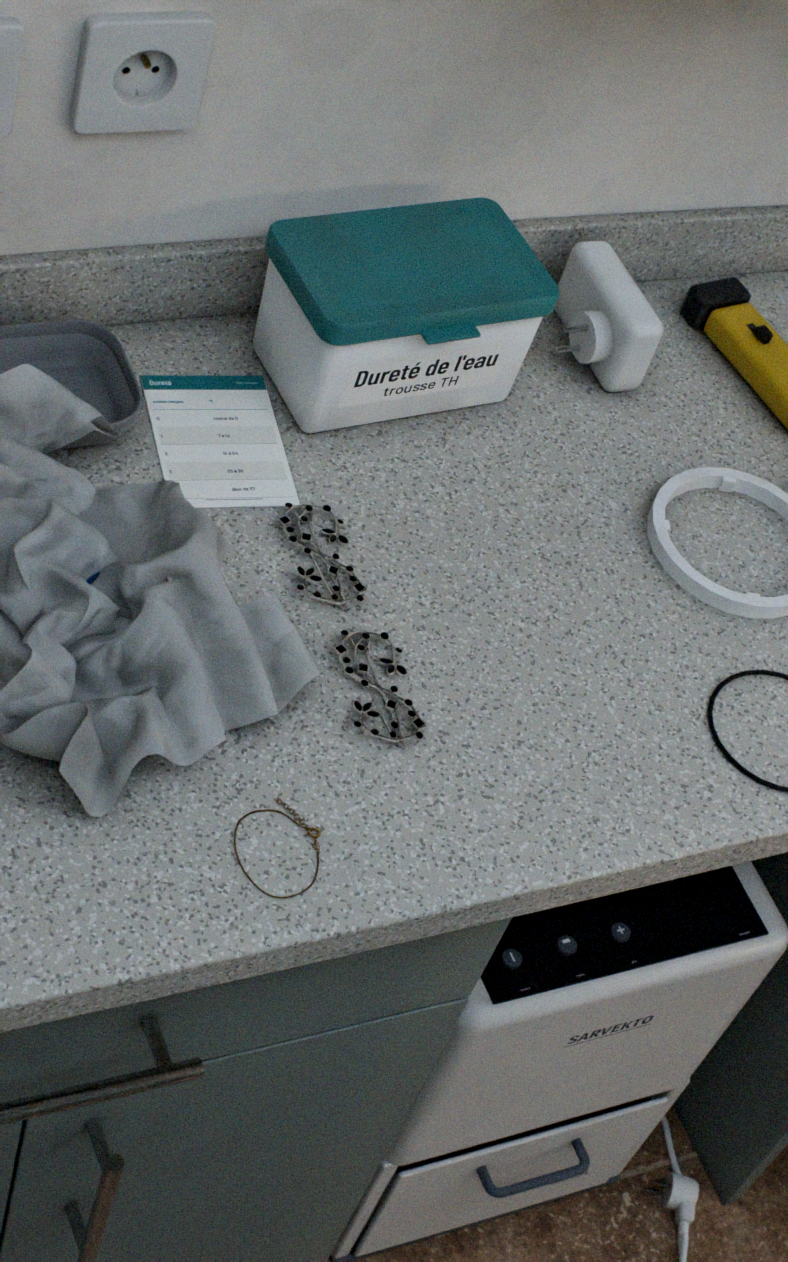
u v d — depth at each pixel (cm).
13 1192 126.3
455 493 131.3
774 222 151.6
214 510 125.1
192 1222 142.6
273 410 132.3
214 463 127.6
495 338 131.6
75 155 122.9
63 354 129.4
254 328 137.1
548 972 154.7
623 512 134.1
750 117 143.4
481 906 111.2
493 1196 176.2
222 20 119.0
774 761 122.8
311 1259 159.7
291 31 121.6
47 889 104.5
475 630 123.9
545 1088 167.6
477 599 125.6
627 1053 168.5
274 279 129.5
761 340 145.5
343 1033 125.6
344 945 108.5
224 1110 128.3
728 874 165.3
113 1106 121.3
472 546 128.5
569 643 125.1
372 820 112.6
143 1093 121.5
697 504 136.4
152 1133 126.9
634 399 142.0
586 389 141.5
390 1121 141.2
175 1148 130.3
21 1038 109.5
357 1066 130.8
